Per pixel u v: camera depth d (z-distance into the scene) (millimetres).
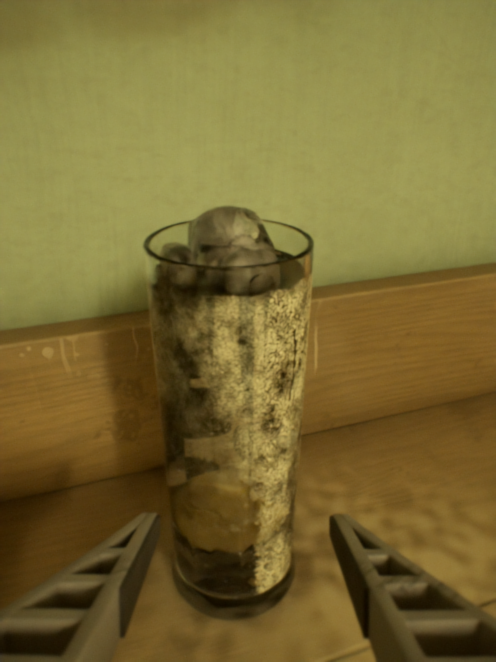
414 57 298
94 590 105
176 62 259
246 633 242
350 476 332
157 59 256
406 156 323
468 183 346
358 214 329
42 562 275
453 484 326
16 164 255
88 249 284
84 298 295
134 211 284
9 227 267
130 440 321
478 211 359
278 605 254
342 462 344
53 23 236
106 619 94
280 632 242
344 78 290
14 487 308
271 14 264
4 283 277
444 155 331
